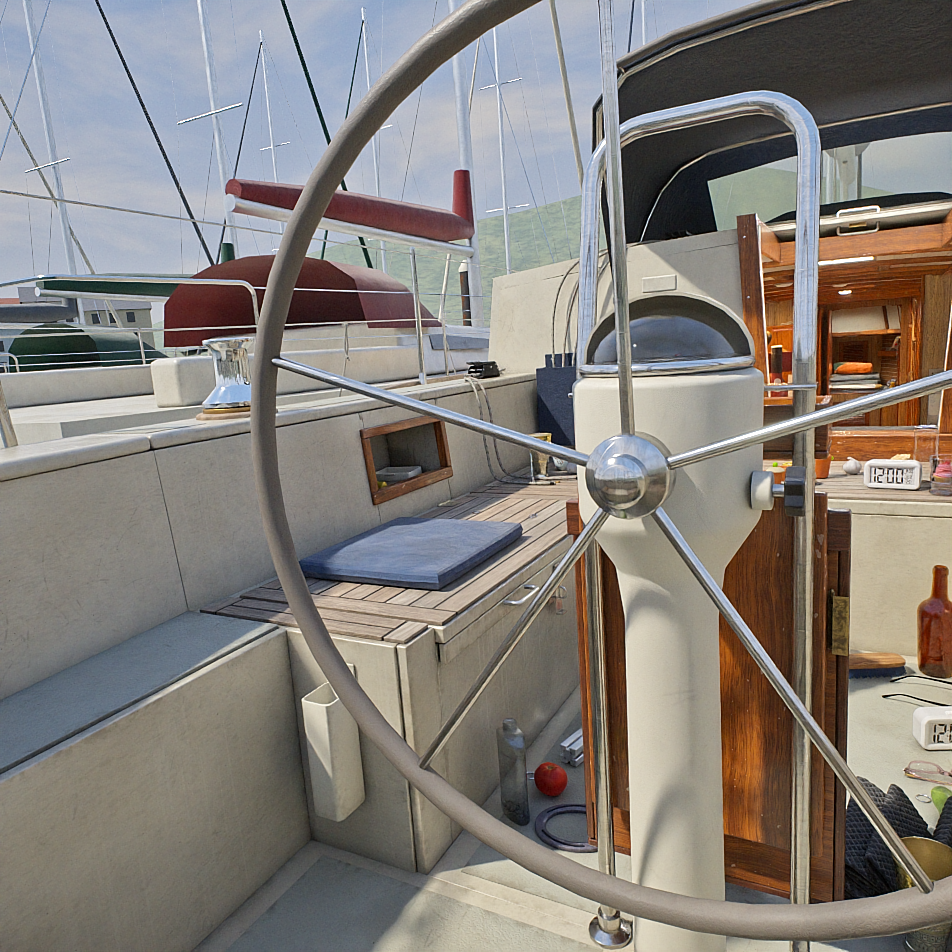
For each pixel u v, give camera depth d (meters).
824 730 0.912
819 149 0.824
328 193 0.747
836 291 7.110
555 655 1.749
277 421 1.659
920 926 0.597
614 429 0.732
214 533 1.478
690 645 0.791
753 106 0.858
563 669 1.798
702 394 0.696
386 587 1.456
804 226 0.823
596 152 0.945
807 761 0.901
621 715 1.034
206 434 1.481
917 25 2.029
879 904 0.617
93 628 1.220
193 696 1.112
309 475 1.737
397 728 1.207
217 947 1.121
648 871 0.858
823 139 3.069
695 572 0.658
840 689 0.926
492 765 1.459
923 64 2.321
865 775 1.427
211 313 6.958
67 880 0.940
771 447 0.874
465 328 7.291
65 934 0.939
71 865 0.945
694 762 0.814
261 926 1.155
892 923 0.606
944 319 4.804
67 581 1.186
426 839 1.241
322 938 1.123
